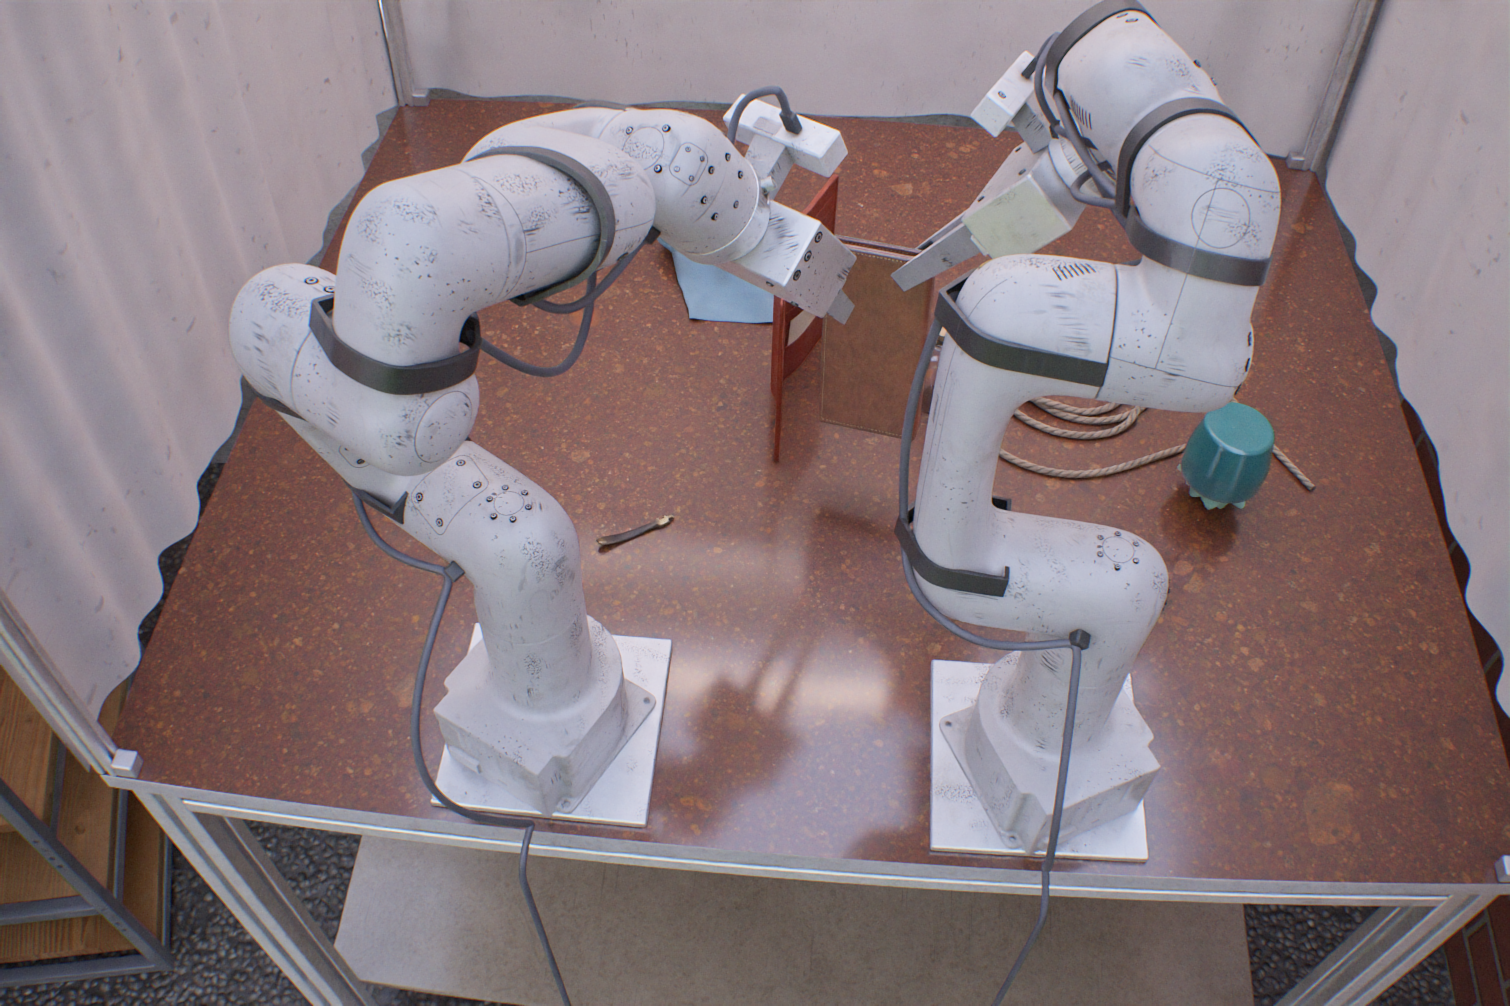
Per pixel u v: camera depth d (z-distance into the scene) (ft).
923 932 5.369
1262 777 3.425
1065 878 3.268
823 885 5.502
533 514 2.747
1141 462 4.146
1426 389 4.298
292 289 2.262
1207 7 4.885
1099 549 2.715
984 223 3.060
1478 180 3.974
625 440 4.173
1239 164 2.128
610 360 4.413
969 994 5.191
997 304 2.300
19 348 2.860
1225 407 3.872
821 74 5.280
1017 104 2.936
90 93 3.052
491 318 4.540
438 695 3.534
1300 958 6.058
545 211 2.197
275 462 4.075
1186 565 3.900
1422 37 4.346
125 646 3.476
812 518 3.983
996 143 5.334
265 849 6.302
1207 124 2.229
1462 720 3.545
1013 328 2.292
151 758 3.358
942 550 2.653
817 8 5.051
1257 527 4.006
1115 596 2.693
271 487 4.006
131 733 3.405
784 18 5.115
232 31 3.886
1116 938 5.356
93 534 3.338
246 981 5.839
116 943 5.703
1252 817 3.345
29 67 2.791
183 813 3.534
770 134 2.862
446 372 2.147
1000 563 2.709
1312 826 3.326
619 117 2.640
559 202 2.225
